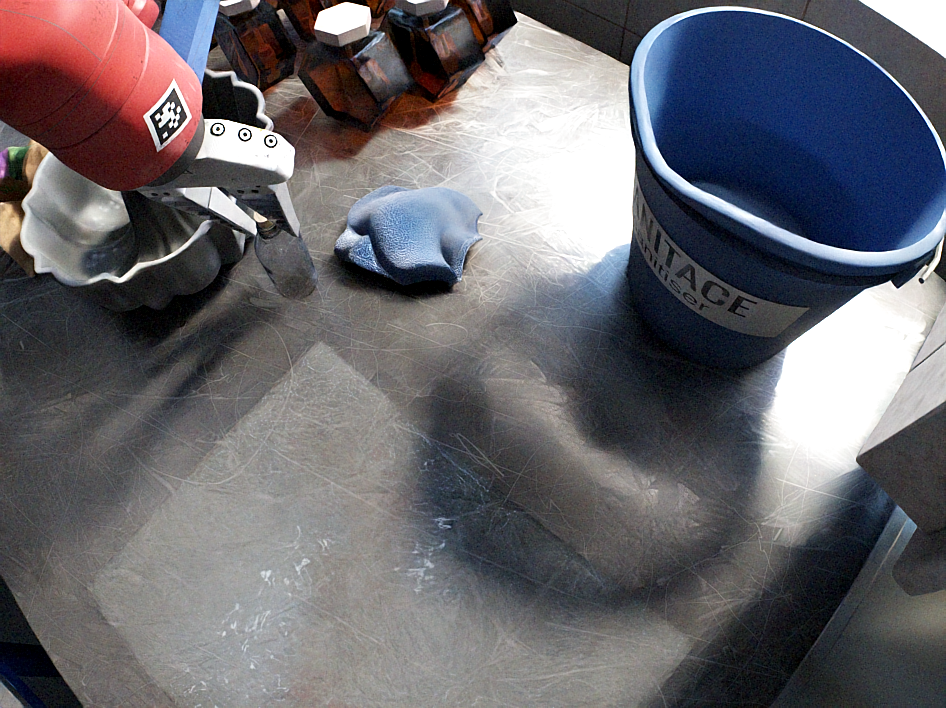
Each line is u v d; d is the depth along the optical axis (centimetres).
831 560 40.8
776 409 46.6
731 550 42.0
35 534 43.9
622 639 39.7
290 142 61.5
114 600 41.6
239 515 44.8
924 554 19.5
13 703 46.0
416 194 52.3
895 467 20.2
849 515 42.2
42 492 45.6
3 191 58.4
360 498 45.2
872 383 47.0
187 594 42.0
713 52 40.3
